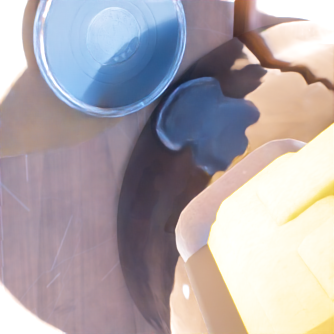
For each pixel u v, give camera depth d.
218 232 0.058
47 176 0.227
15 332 0.238
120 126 0.232
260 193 0.057
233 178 0.061
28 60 0.214
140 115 0.234
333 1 0.252
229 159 0.190
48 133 0.223
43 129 0.222
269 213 0.054
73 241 0.237
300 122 0.183
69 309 0.243
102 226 0.240
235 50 0.228
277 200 0.054
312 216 0.050
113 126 0.231
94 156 0.231
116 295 0.249
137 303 0.242
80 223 0.236
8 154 0.220
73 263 0.239
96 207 0.237
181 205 0.200
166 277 0.205
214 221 0.060
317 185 0.051
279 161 0.059
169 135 0.220
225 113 0.204
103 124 0.230
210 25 0.235
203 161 0.198
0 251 0.228
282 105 0.190
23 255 0.231
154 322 0.237
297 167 0.055
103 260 0.243
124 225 0.231
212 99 0.215
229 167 0.189
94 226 0.238
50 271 0.237
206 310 0.053
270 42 0.227
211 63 0.228
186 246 0.062
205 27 0.235
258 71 0.211
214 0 0.233
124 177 0.232
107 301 0.248
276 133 0.185
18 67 0.214
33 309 0.238
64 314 0.243
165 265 0.205
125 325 0.254
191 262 0.060
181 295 0.198
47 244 0.233
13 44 0.211
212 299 0.054
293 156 0.057
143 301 0.235
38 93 0.218
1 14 0.208
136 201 0.225
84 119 0.227
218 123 0.203
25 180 0.224
